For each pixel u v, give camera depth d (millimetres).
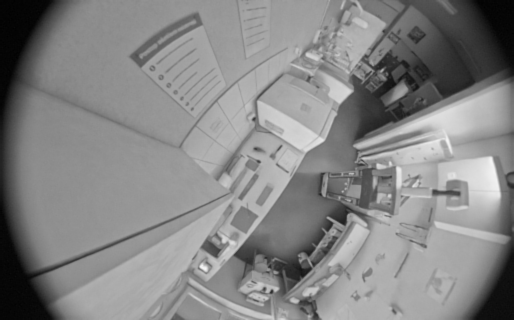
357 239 924
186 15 74
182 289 476
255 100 680
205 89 301
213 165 719
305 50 722
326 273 835
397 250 420
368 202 664
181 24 84
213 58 229
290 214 1666
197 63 201
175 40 105
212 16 112
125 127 118
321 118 618
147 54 81
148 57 87
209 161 638
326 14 377
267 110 693
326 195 1453
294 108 630
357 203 807
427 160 465
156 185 106
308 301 667
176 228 80
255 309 552
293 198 1719
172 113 245
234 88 424
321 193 1592
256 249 1527
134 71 82
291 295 765
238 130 758
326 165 1818
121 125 107
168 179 143
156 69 120
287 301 730
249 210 887
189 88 242
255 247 1542
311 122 611
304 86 661
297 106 634
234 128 686
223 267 1079
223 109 463
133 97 111
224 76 331
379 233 797
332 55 1282
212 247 899
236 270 1142
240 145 976
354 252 878
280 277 1333
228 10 118
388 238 625
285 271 1406
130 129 132
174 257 94
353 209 1518
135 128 152
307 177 1783
